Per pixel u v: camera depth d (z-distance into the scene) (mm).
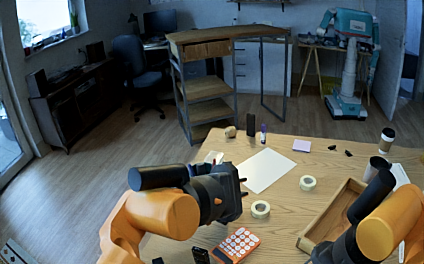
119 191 1836
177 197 302
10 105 1895
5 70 1735
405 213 211
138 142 2430
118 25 3354
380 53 2635
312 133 2336
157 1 3360
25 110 2015
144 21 3341
